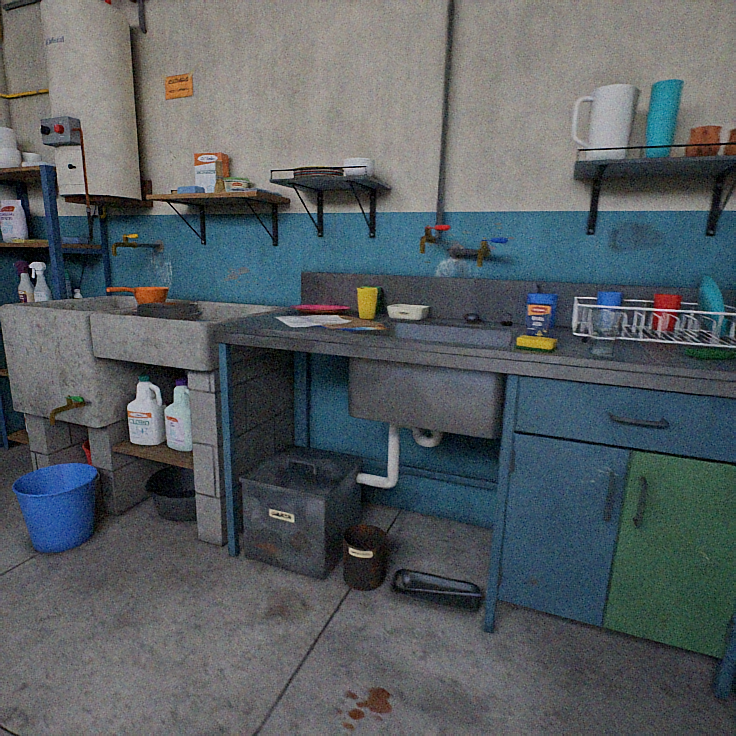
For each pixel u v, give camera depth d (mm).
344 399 2196
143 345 1753
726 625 1226
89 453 2229
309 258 2117
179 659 1359
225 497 1867
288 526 1712
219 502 1840
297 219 2100
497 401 1374
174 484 2279
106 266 2539
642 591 1287
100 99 2019
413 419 1475
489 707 1236
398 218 1934
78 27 1933
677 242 1602
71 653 1367
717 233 1556
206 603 1580
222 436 1809
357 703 1238
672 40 1496
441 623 1520
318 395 2243
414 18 1760
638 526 1223
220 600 1596
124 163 2135
